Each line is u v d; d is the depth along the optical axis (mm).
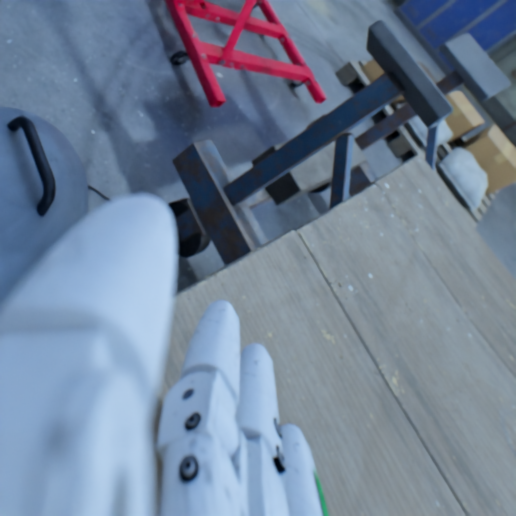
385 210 528
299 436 128
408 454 328
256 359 132
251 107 2137
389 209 535
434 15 4954
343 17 3926
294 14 3266
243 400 117
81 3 1874
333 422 304
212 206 1246
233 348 117
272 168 1153
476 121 3112
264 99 2255
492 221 3040
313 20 3422
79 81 1585
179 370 264
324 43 3249
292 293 358
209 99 1805
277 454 108
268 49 2645
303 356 323
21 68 1471
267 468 101
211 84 1816
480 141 2942
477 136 3155
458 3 4803
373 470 303
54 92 1488
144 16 2091
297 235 406
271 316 330
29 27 1610
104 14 1919
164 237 52
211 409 92
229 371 107
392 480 308
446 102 883
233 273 336
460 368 424
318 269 394
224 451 88
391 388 357
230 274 334
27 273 675
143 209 55
